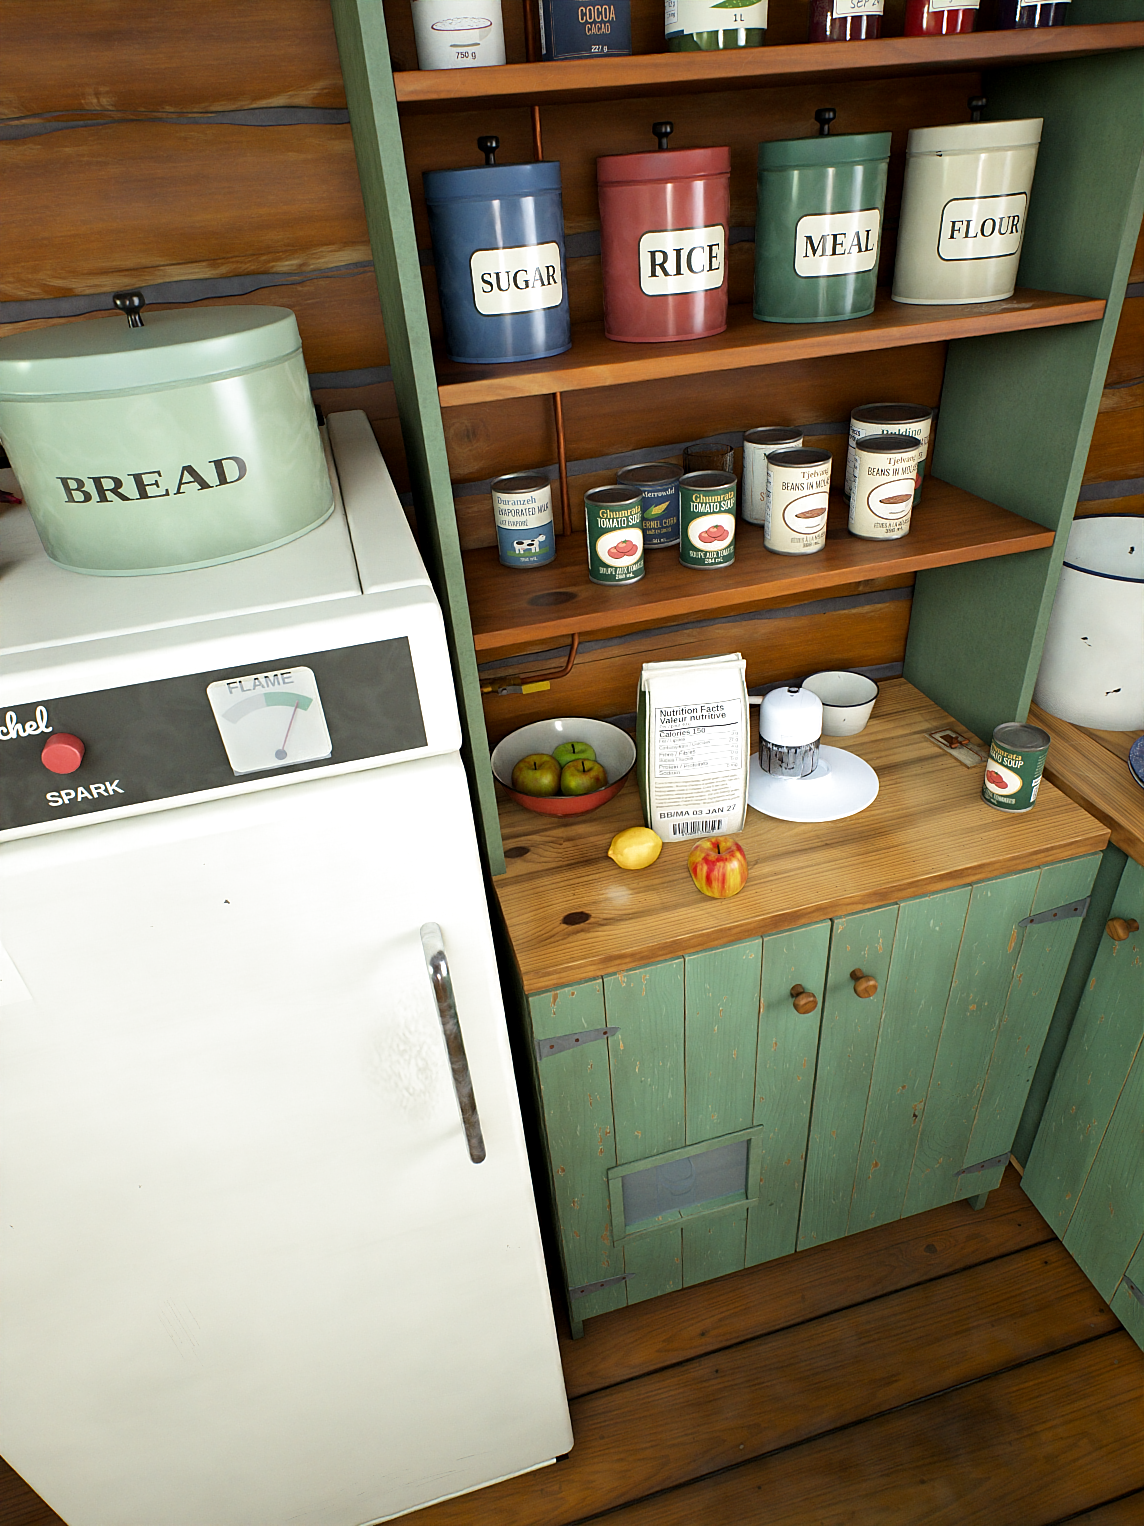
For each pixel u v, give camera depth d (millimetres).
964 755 1355
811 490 1111
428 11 815
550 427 1210
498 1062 828
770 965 1163
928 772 1336
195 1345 931
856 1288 1601
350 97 925
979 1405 1443
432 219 921
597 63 786
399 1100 821
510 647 1364
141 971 678
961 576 1361
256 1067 756
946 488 1324
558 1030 1124
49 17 889
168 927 664
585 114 1046
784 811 1259
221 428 652
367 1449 1130
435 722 646
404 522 748
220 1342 939
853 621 1496
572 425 1217
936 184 1009
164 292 1033
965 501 1274
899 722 1453
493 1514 1372
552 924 1130
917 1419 1433
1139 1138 1310
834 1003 1237
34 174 948
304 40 945
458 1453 1197
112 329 692
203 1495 1087
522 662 1390
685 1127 1298
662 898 1154
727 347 944
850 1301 1584
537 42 997
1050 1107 1496
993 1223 1678
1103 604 1281
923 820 1245
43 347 642
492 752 1335
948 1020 1325
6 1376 879
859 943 1185
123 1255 833
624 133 1063
